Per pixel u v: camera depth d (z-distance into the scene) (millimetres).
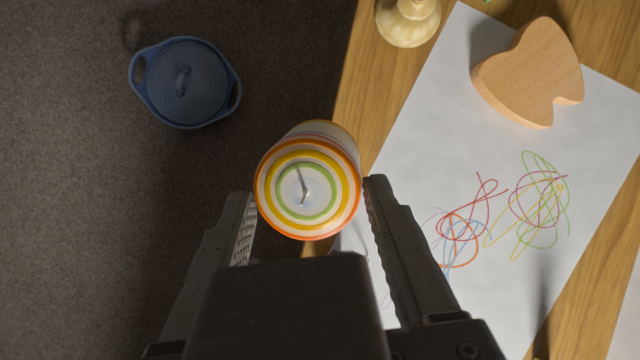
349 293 70
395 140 528
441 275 120
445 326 89
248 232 172
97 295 1317
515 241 538
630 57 516
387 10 494
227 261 141
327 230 190
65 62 1253
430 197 534
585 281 542
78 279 1313
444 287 115
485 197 534
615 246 538
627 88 519
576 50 516
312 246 542
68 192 1289
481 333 86
